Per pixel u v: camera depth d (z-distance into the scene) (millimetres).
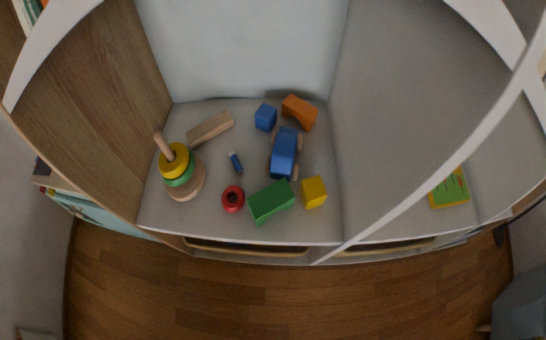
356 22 241
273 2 276
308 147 413
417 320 576
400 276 675
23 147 291
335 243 331
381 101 200
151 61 345
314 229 340
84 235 723
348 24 276
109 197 259
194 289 673
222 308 648
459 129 83
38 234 398
